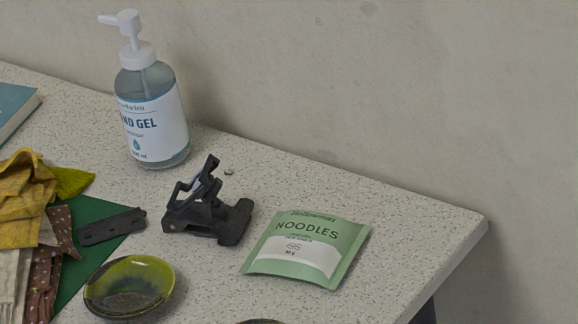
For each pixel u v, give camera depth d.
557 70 1.540
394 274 1.650
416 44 1.637
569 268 1.694
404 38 1.642
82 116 1.969
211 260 1.713
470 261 1.786
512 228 1.712
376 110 1.733
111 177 1.860
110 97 1.993
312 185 1.790
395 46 1.657
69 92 2.017
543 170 1.632
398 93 1.696
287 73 1.788
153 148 1.829
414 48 1.642
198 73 1.886
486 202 1.713
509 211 1.699
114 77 1.995
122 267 1.701
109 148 1.907
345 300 1.630
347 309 1.619
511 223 1.708
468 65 1.609
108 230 1.771
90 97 2.000
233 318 1.635
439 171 1.729
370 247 1.690
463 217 1.706
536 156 1.626
